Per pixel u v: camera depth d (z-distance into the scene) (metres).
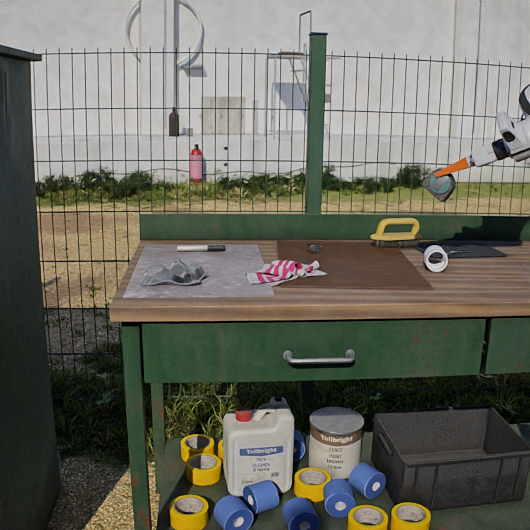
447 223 2.014
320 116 2.431
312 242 1.933
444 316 1.394
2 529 1.495
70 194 8.531
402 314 1.384
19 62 1.682
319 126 2.441
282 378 1.414
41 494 1.883
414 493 1.709
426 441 2.019
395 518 1.635
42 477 1.906
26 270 1.794
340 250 1.837
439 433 2.017
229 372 1.400
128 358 1.389
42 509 1.885
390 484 1.797
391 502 1.783
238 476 1.779
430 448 2.028
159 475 2.121
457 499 1.738
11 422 1.619
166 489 1.832
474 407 2.008
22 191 1.750
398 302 1.386
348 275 1.577
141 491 1.478
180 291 1.435
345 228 1.991
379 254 1.798
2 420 1.546
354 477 1.808
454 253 1.818
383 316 1.381
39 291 1.937
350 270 1.623
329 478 1.821
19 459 1.675
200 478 1.851
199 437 2.048
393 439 2.001
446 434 2.021
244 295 1.414
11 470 1.599
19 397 1.701
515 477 1.745
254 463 1.777
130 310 1.331
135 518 1.497
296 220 1.972
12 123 1.641
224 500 1.657
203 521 1.657
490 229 2.032
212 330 1.372
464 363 1.444
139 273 1.575
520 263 1.747
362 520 1.691
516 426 2.210
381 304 1.374
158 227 1.942
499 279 1.580
